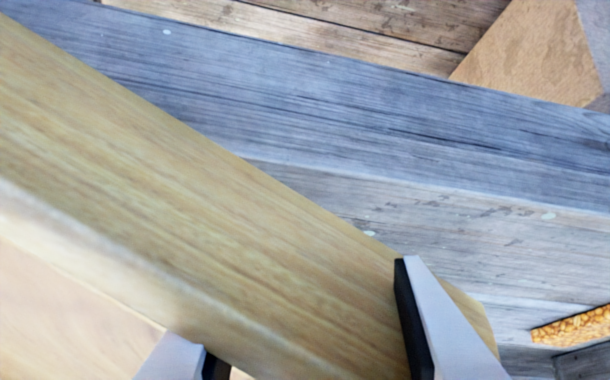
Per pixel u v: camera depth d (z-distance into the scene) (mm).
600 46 678
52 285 142
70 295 143
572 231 338
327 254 113
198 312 85
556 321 519
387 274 119
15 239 84
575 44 697
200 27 350
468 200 303
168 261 86
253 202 113
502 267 394
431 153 301
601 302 463
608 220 323
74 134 99
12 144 88
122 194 92
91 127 103
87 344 149
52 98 104
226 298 86
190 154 115
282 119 282
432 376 84
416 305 98
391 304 110
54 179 86
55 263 85
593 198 320
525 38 802
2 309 148
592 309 483
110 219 86
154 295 85
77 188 88
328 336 92
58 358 153
